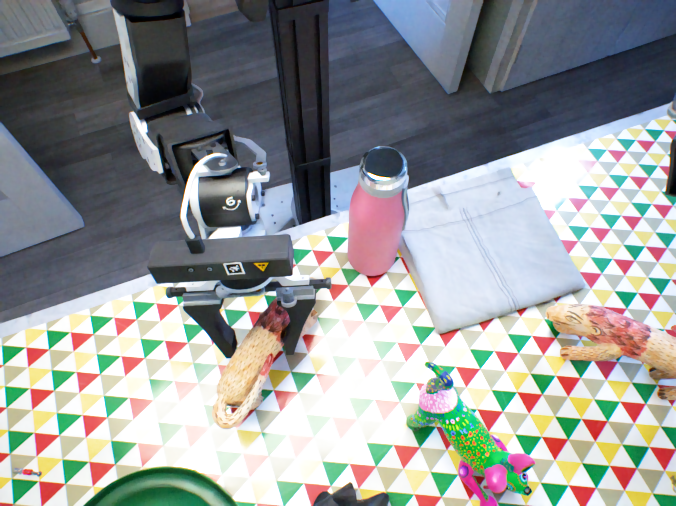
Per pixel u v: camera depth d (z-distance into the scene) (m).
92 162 1.811
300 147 0.792
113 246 1.645
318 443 0.609
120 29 0.521
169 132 0.519
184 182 0.521
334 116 1.921
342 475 0.592
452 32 1.776
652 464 0.599
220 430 0.616
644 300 0.701
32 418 0.622
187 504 0.551
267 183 1.769
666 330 0.680
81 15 1.956
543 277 0.703
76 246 1.645
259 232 0.498
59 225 1.611
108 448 0.605
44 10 1.786
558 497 0.582
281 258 0.419
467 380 0.646
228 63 2.057
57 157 1.821
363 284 0.711
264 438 0.611
